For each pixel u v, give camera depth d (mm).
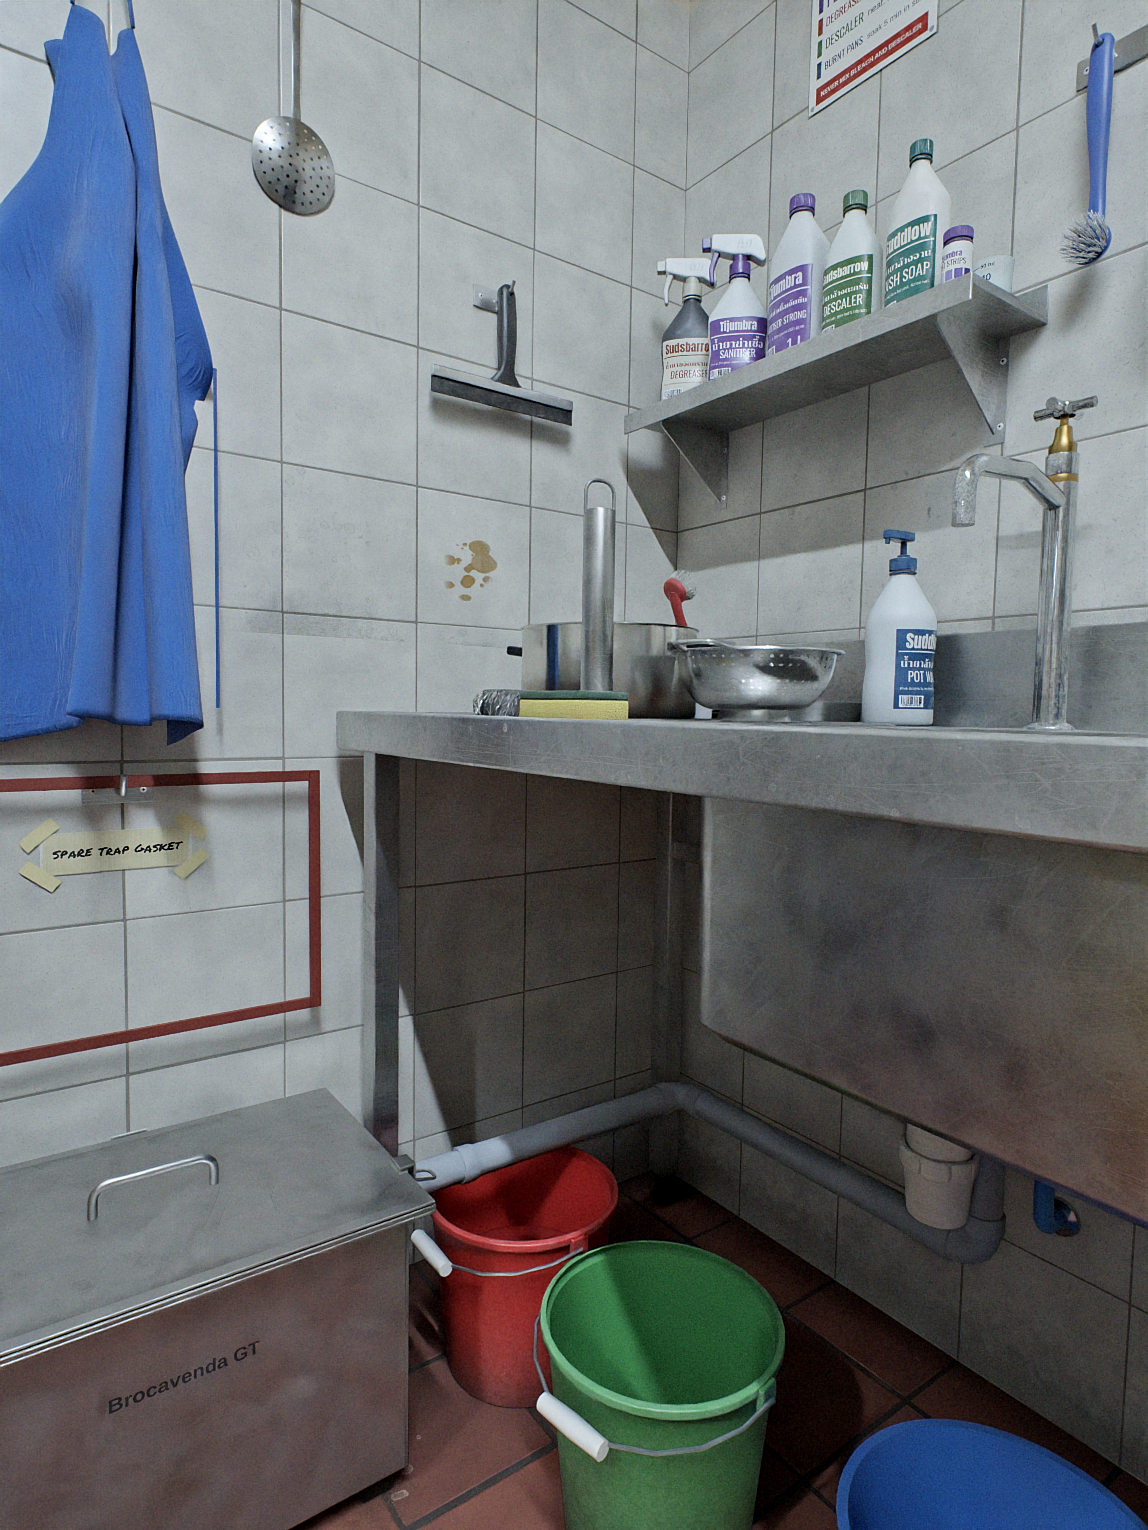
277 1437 873
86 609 915
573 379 1429
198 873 1136
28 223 949
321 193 1160
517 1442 1032
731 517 1472
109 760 1067
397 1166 997
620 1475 825
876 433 1240
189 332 1069
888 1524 896
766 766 562
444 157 1273
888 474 1225
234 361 1122
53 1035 1050
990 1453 921
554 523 1425
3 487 956
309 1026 1237
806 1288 1316
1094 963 505
